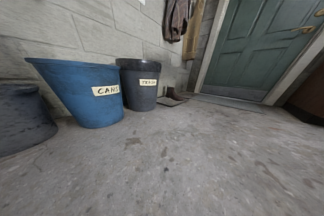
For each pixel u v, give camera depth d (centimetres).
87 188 21.2
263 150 35.8
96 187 21.5
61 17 38.5
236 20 100.5
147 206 18.9
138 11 59.4
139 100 59.4
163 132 43.6
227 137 42.6
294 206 20.1
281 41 86.8
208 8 107.5
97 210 18.0
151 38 73.7
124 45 61.0
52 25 37.7
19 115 26.9
